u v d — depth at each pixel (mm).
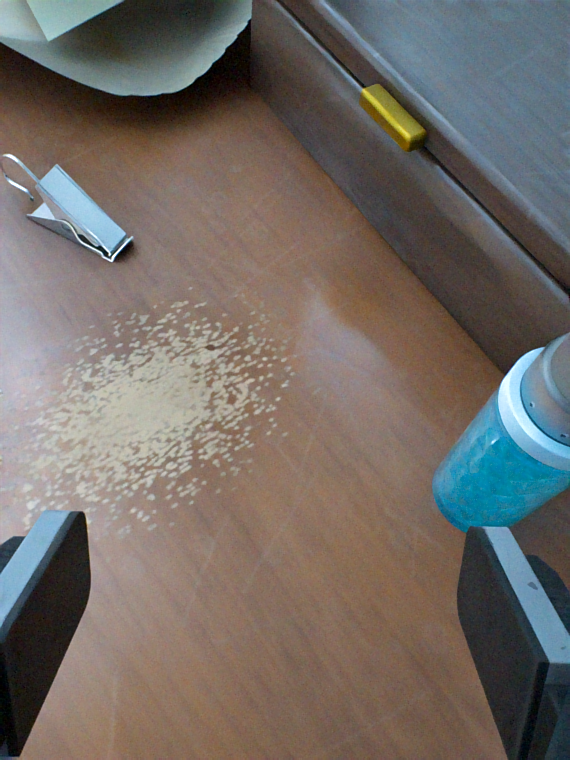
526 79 224
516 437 158
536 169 202
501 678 104
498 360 240
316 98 266
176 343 237
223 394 228
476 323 241
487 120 212
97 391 225
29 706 100
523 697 95
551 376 147
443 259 241
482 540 117
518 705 97
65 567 115
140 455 215
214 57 292
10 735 96
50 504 204
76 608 122
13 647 93
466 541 126
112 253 255
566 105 219
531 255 206
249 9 303
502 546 116
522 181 199
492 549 115
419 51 227
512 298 218
